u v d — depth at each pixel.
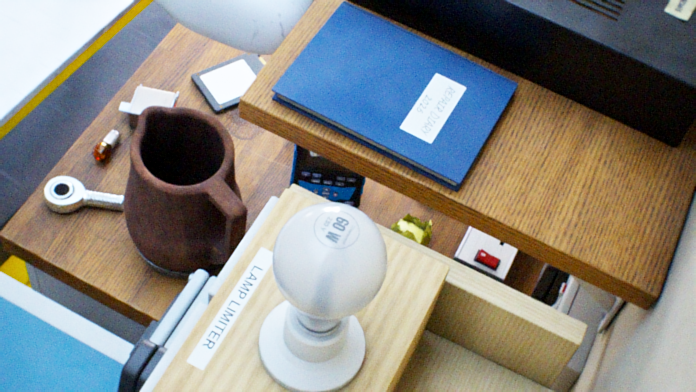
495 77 0.731
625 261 0.669
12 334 1.074
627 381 0.636
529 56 0.734
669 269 0.678
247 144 1.262
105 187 1.200
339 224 0.501
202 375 0.586
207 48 1.345
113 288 1.125
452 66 0.732
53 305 1.103
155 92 1.254
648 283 0.661
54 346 1.073
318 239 0.495
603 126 0.736
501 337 0.699
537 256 0.685
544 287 0.966
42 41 1.432
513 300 0.676
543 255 0.681
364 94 0.707
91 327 1.094
